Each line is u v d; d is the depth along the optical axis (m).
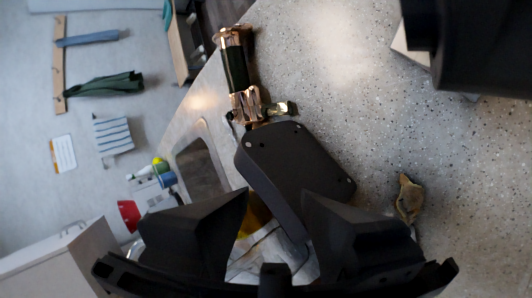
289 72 0.217
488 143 0.095
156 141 1.494
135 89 1.350
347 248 0.063
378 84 0.153
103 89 1.066
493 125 0.089
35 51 0.668
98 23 1.102
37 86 0.705
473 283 0.109
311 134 0.223
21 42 0.567
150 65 1.529
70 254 0.303
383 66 0.144
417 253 0.050
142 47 1.471
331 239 0.078
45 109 0.762
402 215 0.142
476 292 0.106
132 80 1.331
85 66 1.036
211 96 0.361
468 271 0.115
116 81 1.134
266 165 0.158
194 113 0.446
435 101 0.121
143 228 0.056
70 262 0.294
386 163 0.168
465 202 0.117
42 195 0.676
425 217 0.149
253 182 0.166
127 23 1.341
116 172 1.183
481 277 0.103
